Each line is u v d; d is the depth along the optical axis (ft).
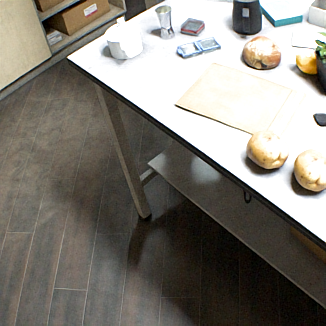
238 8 3.550
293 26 3.746
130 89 3.463
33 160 7.050
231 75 3.345
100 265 5.601
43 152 7.132
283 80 3.270
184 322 4.913
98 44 3.986
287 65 3.383
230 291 5.084
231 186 5.091
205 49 3.597
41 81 8.474
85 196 6.391
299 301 4.819
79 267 5.622
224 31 3.817
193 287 5.202
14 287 5.534
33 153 7.157
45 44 8.145
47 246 5.910
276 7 3.845
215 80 3.327
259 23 3.652
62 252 5.813
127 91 3.453
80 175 6.672
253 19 3.586
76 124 7.442
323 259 4.216
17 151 7.257
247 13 3.437
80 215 6.180
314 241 2.426
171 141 6.834
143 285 5.324
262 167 2.759
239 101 3.144
